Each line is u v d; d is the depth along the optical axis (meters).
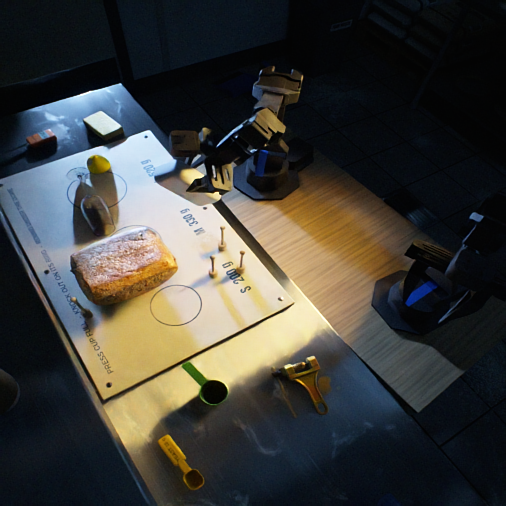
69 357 0.421
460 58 2.727
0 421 0.384
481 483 1.566
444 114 2.720
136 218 1.045
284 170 1.276
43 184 1.083
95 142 1.191
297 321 0.938
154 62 2.485
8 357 0.416
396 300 1.091
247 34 2.661
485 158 2.522
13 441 0.376
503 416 1.707
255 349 0.897
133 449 0.777
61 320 0.890
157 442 0.786
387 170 2.412
